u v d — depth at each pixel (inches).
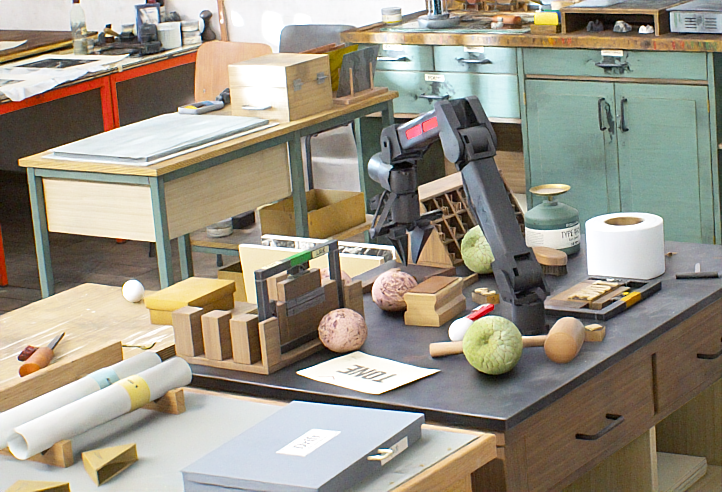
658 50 277.92
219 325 137.03
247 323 135.61
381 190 313.55
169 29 340.03
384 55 302.10
